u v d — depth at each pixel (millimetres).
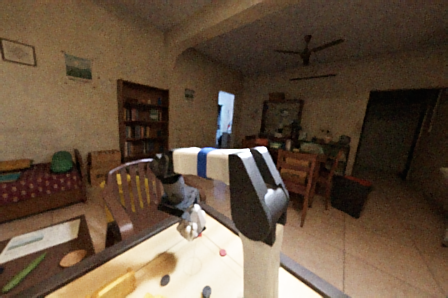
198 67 3653
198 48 3450
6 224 1394
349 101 3421
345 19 2153
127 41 2473
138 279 455
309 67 3898
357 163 4831
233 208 216
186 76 3436
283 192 241
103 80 2318
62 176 1604
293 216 1880
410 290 1105
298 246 1421
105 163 2258
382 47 2786
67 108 2072
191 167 310
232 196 215
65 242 817
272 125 4661
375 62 3104
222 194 2280
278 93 4196
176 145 3533
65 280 422
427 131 3044
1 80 1652
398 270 1258
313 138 3606
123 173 1055
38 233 852
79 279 442
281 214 225
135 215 1064
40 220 1476
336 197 2131
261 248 204
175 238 618
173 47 2745
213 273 491
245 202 201
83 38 2081
